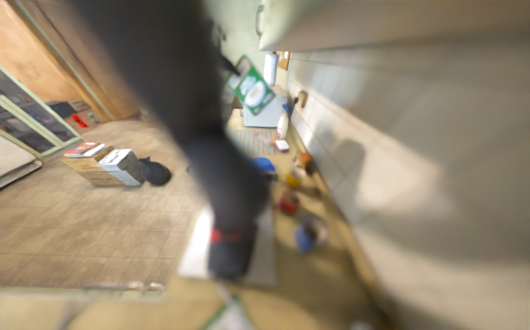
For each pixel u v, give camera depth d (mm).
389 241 300
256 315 305
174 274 360
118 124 3146
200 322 296
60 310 307
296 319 301
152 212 1413
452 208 208
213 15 77
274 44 407
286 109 787
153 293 695
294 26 164
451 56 213
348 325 295
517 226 157
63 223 1311
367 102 367
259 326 293
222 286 342
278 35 241
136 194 1591
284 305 318
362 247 371
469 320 190
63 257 1094
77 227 1283
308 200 549
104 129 2932
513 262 159
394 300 287
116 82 79
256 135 900
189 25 68
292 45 435
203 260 376
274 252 403
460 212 200
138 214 1394
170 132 145
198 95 90
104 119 3186
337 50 504
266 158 757
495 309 170
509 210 162
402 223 276
